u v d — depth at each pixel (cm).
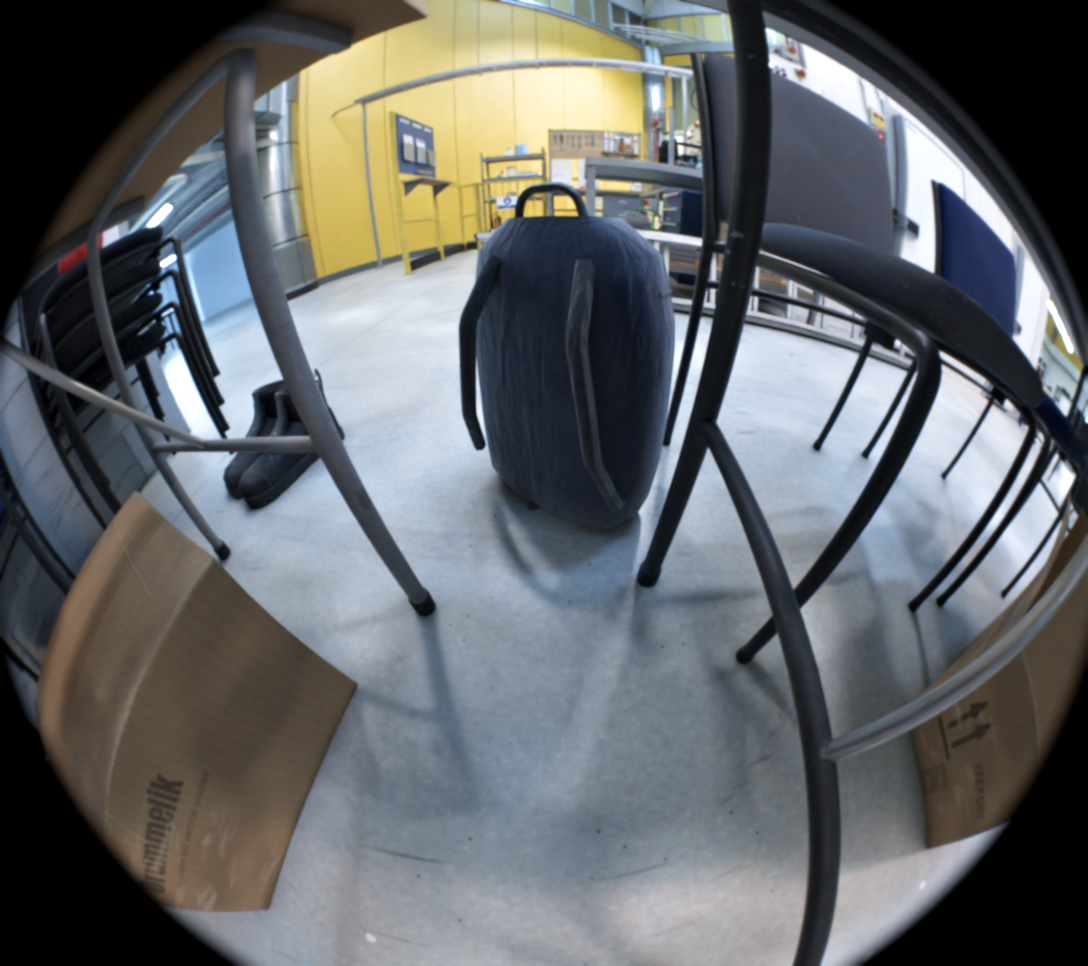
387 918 14.6
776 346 128.3
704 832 23.7
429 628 44.4
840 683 33.6
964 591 37.0
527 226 31.9
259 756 20.1
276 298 17.7
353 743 31.8
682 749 31.8
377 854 21.5
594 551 53.6
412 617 45.5
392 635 43.3
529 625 44.9
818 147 24.9
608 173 156.2
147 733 8.7
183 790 9.6
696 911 15.6
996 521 48.2
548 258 31.9
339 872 18.2
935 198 19.8
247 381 122.4
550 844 24.5
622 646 42.3
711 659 39.8
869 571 46.2
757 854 19.7
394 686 38.0
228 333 263.4
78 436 20.9
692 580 48.9
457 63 245.9
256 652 22.4
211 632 17.7
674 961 9.8
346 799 26.1
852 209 30.2
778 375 104.0
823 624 40.8
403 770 30.2
